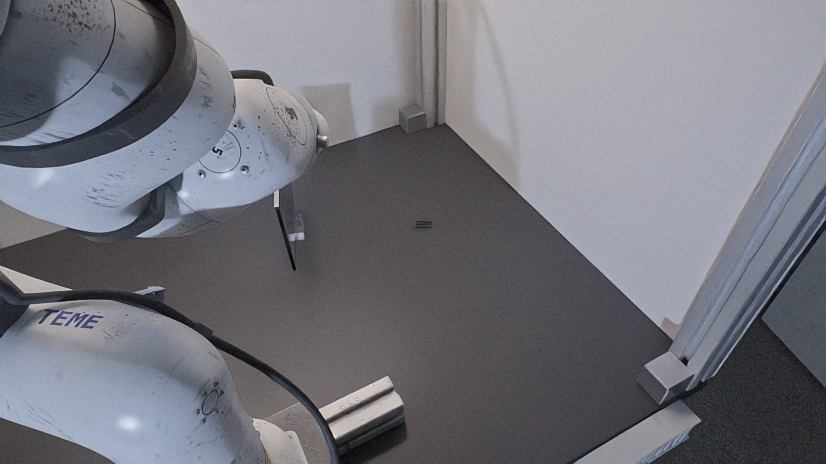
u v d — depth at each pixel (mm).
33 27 174
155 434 291
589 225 739
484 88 856
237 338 689
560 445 582
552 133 740
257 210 861
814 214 446
